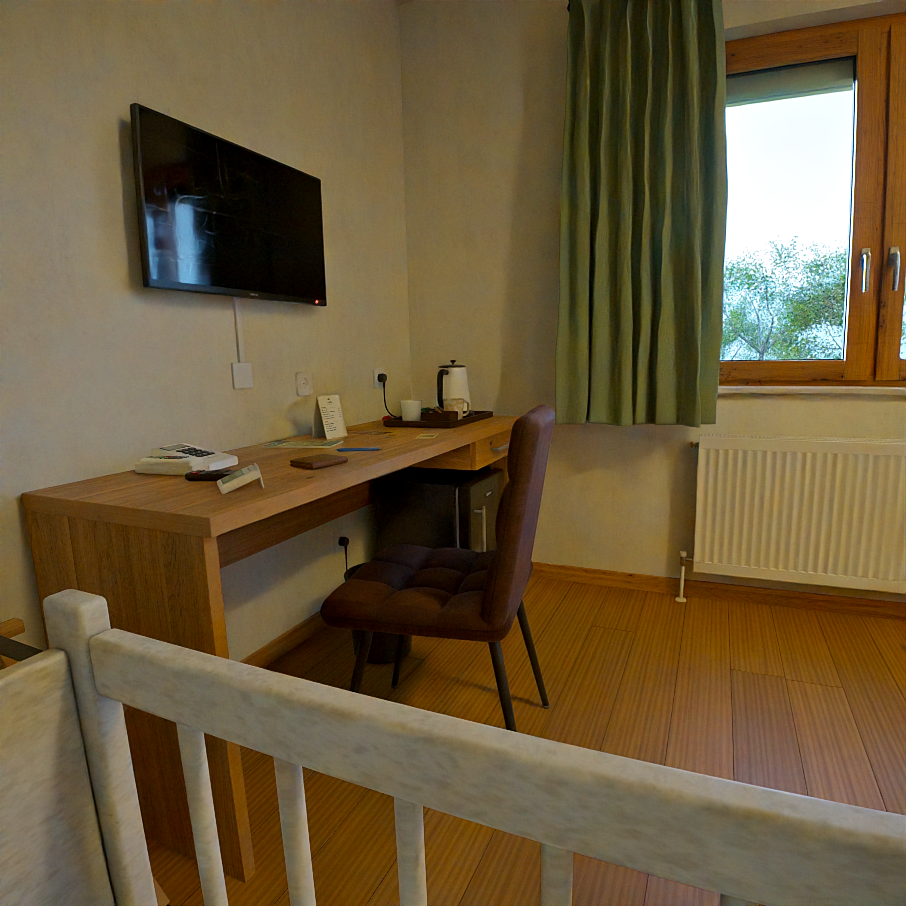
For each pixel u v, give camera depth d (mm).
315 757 279
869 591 2144
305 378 2070
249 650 1874
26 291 1202
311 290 1970
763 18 1991
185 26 1523
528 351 2548
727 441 2178
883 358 2080
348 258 2287
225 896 351
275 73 1854
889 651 1888
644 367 2196
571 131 2180
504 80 2402
